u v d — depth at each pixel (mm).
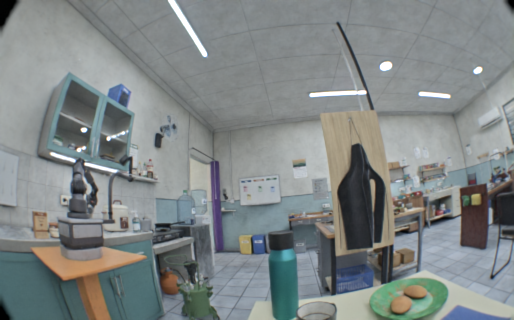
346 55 2353
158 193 2490
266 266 3023
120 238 1095
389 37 1828
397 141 4072
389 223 1304
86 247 525
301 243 3685
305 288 1964
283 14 1689
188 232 2278
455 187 3018
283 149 4502
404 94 3275
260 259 3498
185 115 3481
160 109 2666
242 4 1520
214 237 4207
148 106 2365
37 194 693
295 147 4466
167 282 1794
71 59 952
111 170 1442
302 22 1805
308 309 320
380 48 2088
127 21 1331
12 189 416
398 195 3847
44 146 694
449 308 182
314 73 2836
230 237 4319
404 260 1531
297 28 1905
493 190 1076
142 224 1675
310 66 2659
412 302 288
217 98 3406
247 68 2653
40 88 663
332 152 1490
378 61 2386
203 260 2342
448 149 3721
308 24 1833
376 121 1471
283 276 407
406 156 3965
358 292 459
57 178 937
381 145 1429
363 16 1583
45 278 363
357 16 1603
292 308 391
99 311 467
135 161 2073
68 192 1050
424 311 224
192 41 1957
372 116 1485
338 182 1440
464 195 1587
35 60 500
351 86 3179
